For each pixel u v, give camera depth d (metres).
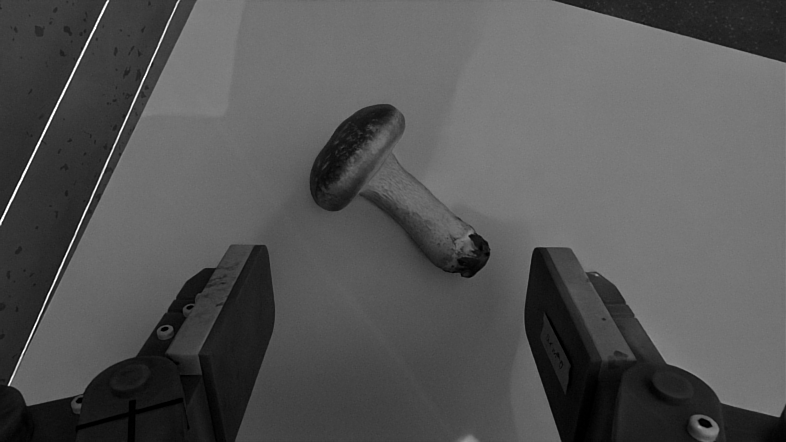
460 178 0.175
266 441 0.152
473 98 0.183
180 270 0.165
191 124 0.178
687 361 0.160
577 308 0.089
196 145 0.176
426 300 0.164
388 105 0.155
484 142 0.178
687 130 0.181
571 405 0.086
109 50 0.392
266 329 0.112
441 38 0.189
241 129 0.178
